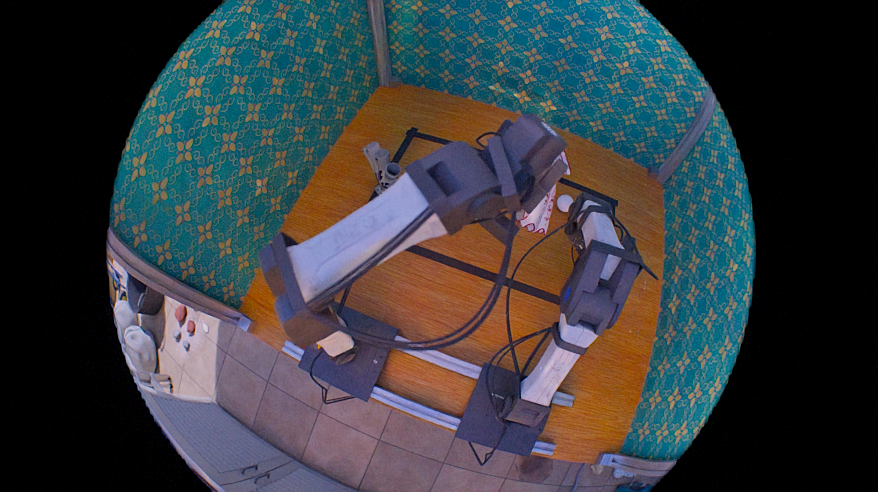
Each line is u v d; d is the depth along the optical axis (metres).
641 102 0.741
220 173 0.571
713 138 0.545
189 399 1.078
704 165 0.625
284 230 0.885
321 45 0.695
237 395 1.359
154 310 1.451
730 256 0.442
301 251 0.305
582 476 1.169
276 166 0.763
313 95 0.781
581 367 0.722
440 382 0.722
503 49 0.825
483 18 0.741
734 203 0.435
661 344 0.682
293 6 0.503
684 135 0.721
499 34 0.777
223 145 0.547
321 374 0.695
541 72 0.847
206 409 1.134
